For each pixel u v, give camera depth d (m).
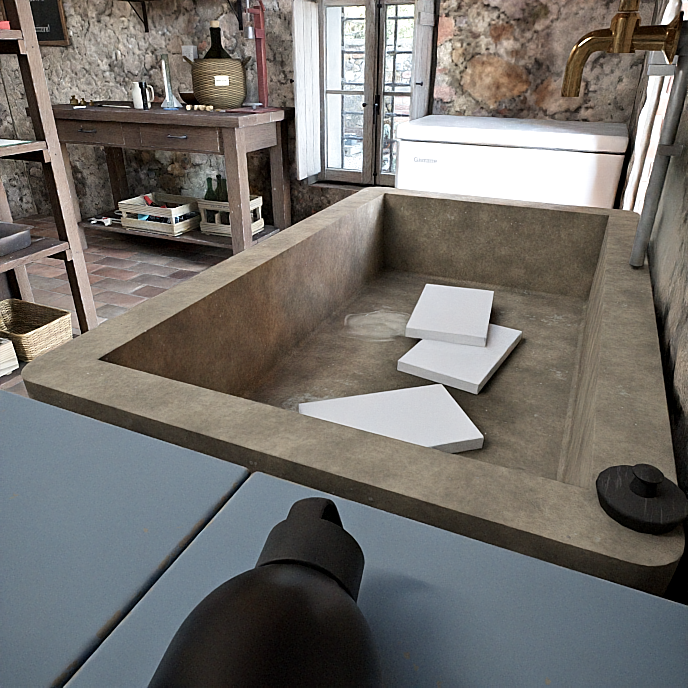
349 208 1.049
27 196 4.259
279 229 3.350
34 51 1.715
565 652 0.268
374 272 1.194
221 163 3.475
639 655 0.267
